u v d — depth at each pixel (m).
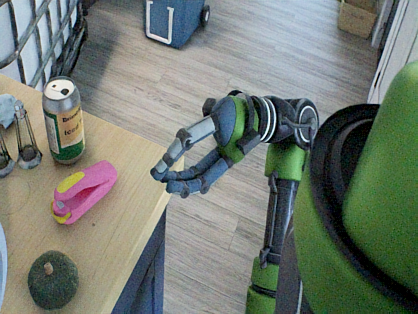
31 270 0.514
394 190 0.179
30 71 1.778
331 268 0.210
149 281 0.842
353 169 0.241
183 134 0.549
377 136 0.193
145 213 0.657
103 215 0.643
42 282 0.502
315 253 0.222
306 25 3.176
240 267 1.699
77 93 0.649
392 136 0.185
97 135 0.757
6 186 0.651
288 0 3.434
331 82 2.692
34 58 1.812
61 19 2.152
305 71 2.734
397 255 0.180
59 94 0.631
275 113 0.614
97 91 2.324
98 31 2.744
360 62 2.924
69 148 0.673
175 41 2.665
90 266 0.581
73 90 0.636
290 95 2.530
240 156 0.599
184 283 1.619
